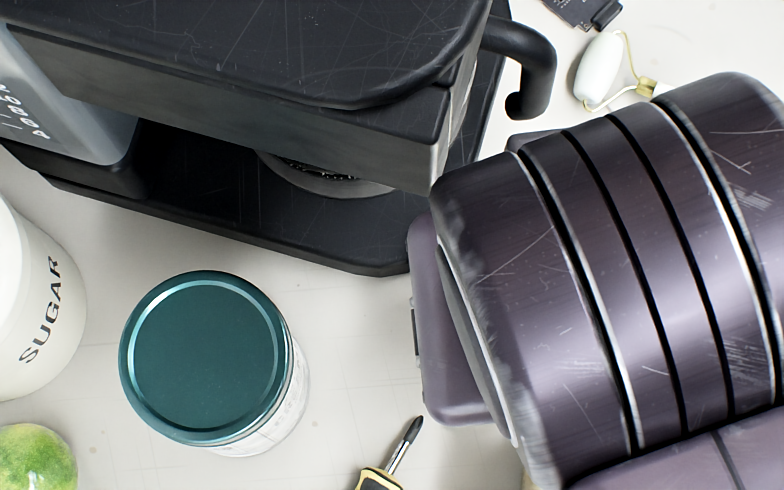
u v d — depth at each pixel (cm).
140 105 52.6
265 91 45.4
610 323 23.5
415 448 74.4
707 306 23.6
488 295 23.8
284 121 48.4
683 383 23.9
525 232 24.1
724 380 24.1
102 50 47.2
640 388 23.9
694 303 23.5
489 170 25.6
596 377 23.7
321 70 44.7
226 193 74.2
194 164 74.7
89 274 77.8
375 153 48.9
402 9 45.0
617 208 23.9
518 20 79.4
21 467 69.9
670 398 24.1
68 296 73.1
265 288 76.9
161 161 73.9
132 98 51.9
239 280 64.0
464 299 25.0
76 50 47.6
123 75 49.0
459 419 35.3
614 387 23.8
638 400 24.0
